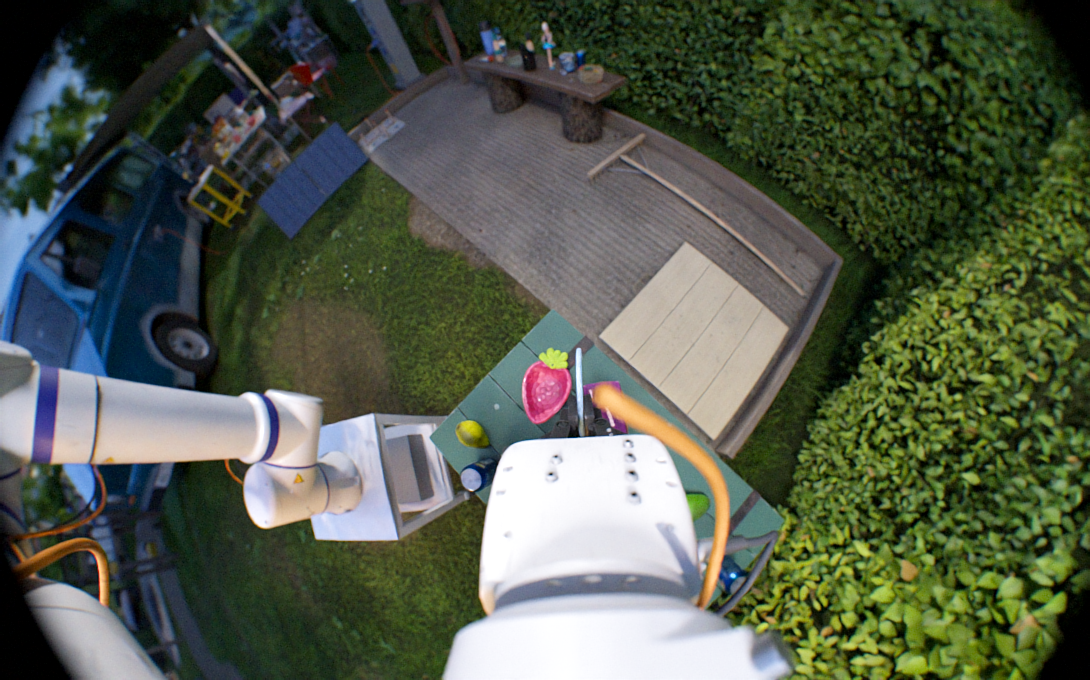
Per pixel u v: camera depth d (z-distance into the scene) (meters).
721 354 1.167
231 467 1.374
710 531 0.554
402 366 1.378
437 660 0.927
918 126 0.533
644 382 1.209
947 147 0.434
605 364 0.694
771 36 0.688
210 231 2.471
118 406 0.132
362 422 0.721
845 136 0.817
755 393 1.126
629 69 1.519
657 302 1.266
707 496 0.579
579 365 0.248
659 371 1.186
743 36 0.788
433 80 2.163
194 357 1.415
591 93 1.185
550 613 0.051
